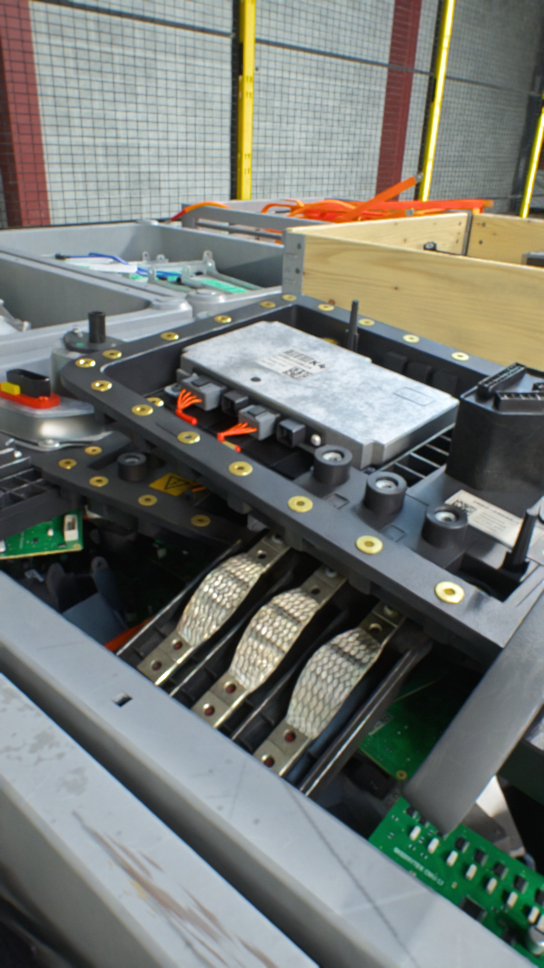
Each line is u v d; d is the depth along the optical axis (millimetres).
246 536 590
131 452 741
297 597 481
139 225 2547
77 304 1601
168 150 7066
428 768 342
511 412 483
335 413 582
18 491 691
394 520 476
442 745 342
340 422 569
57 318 1678
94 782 366
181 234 2474
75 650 458
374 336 729
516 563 433
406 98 9413
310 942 326
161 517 608
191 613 484
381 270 1219
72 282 1588
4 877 414
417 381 700
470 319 1137
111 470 701
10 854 390
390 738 500
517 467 499
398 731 506
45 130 6029
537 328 1067
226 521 609
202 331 711
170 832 343
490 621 383
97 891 316
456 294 1139
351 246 1245
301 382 628
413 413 588
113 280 1585
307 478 515
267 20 7486
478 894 392
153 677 461
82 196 6504
